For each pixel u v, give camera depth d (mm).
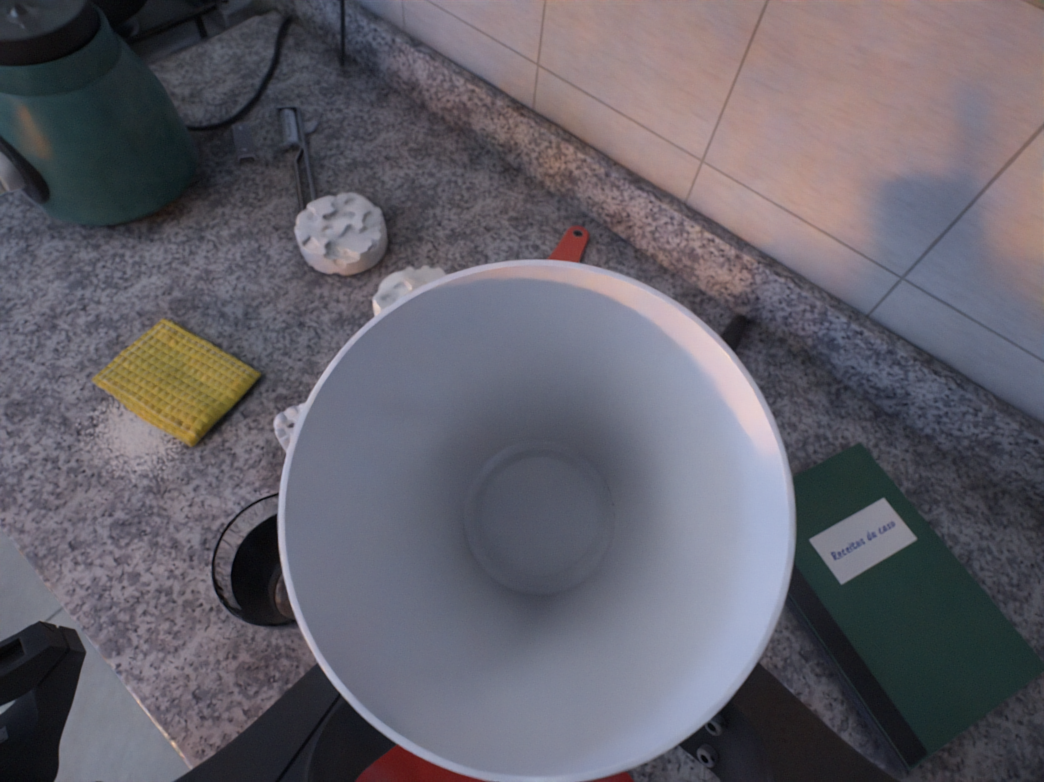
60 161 558
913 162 455
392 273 634
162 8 866
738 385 113
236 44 806
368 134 737
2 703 269
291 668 445
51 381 545
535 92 656
